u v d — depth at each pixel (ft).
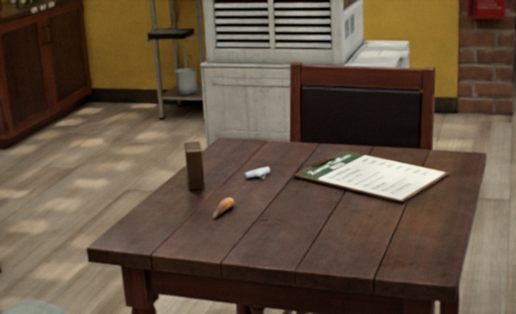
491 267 9.885
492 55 15.589
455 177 5.989
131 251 5.070
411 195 5.648
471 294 9.286
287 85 11.312
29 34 15.719
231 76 11.520
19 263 10.658
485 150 13.981
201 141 15.259
